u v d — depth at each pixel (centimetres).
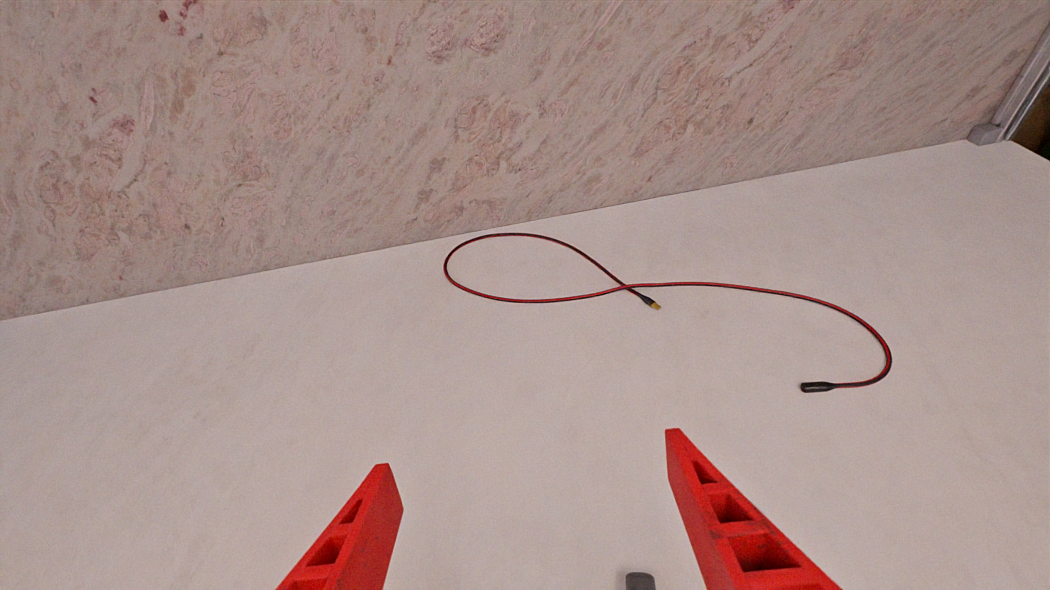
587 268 73.4
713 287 67.3
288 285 80.0
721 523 9.8
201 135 66.3
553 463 52.1
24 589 49.9
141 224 74.5
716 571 9.5
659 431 53.1
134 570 49.8
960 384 52.4
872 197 76.5
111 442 61.8
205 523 52.4
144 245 77.1
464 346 65.5
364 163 72.4
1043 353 53.7
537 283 72.5
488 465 52.9
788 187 81.2
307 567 10.5
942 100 78.3
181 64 59.9
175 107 63.3
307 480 54.5
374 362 65.6
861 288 63.7
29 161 65.6
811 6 65.2
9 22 54.7
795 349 58.3
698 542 10.8
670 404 55.3
